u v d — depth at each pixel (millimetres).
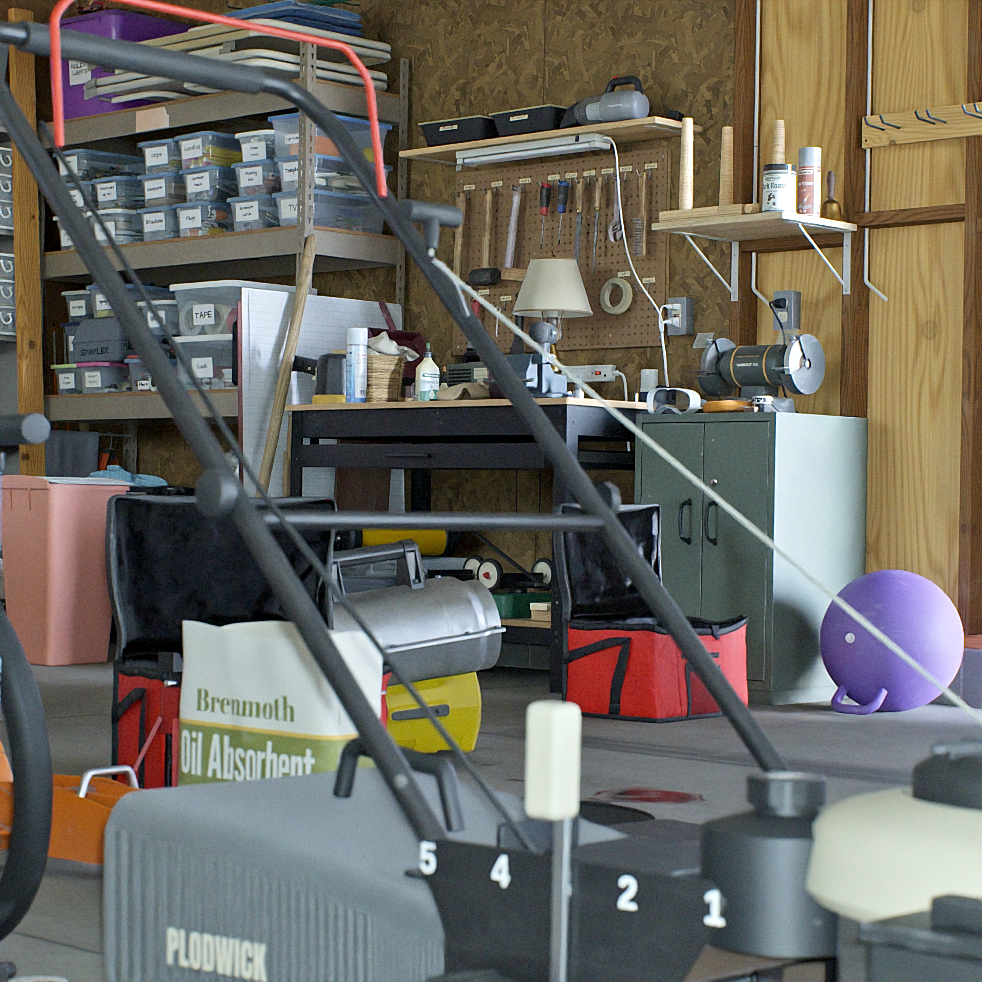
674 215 6516
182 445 8607
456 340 7561
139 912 2000
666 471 6383
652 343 6969
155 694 3809
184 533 4098
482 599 4807
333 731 2668
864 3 6513
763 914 1599
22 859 2445
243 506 1840
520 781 4342
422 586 4782
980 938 1351
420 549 7378
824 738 5267
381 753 1718
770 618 6123
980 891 1449
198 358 7838
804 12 6723
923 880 1477
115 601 4023
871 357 6540
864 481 6425
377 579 7103
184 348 8150
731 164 6683
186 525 4100
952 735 5393
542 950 1597
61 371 8935
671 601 2113
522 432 6493
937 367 6385
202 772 2807
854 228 6467
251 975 1885
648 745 5039
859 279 6511
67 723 5293
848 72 6507
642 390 6714
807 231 6511
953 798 1533
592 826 2075
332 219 7773
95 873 3193
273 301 7293
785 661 6161
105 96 8254
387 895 1802
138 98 7873
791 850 1595
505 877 1623
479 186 7497
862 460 6417
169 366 1921
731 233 6592
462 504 7564
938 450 6378
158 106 7955
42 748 2423
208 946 1928
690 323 6876
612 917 1553
